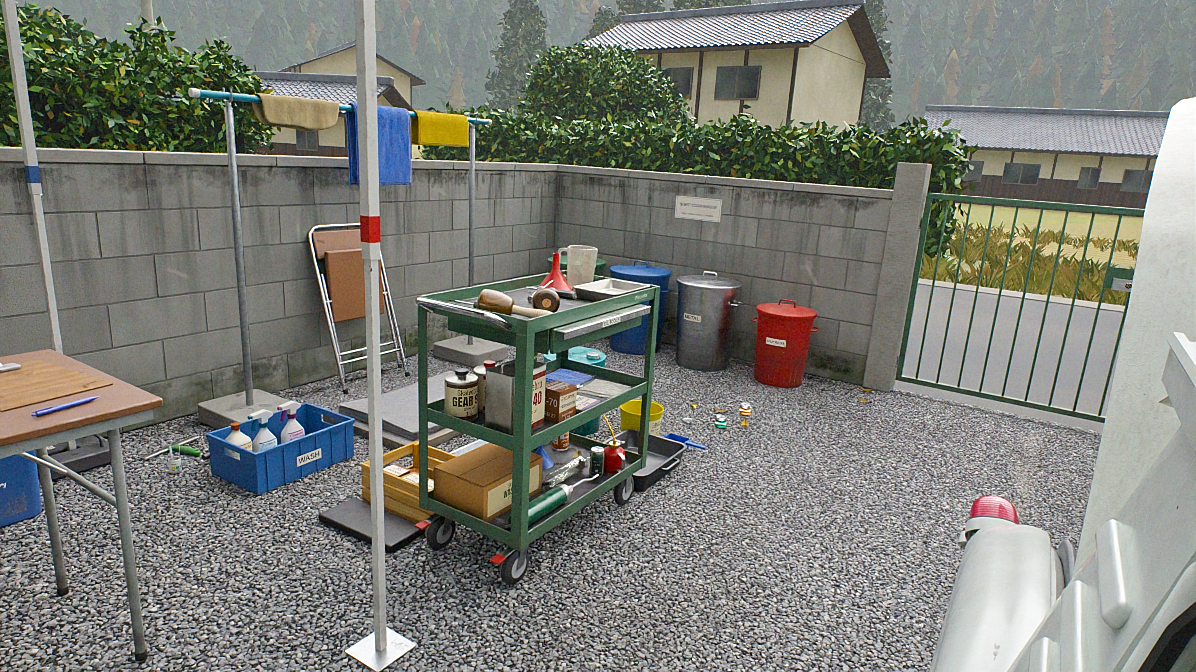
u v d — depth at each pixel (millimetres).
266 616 1992
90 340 2921
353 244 3861
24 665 1752
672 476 3007
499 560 2099
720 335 4451
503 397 2067
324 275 3807
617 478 2555
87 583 2075
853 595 2252
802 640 2028
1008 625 725
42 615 1940
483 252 4834
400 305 4296
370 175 1557
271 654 1849
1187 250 704
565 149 12931
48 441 1480
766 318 4221
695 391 4129
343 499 2657
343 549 2331
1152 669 286
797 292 4524
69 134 4912
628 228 5111
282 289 3617
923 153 9753
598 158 12464
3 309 2657
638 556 2395
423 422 2234
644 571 2312
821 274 4421
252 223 3414
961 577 919
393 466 2665
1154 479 395
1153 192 764
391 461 2725
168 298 3151
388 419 3194
